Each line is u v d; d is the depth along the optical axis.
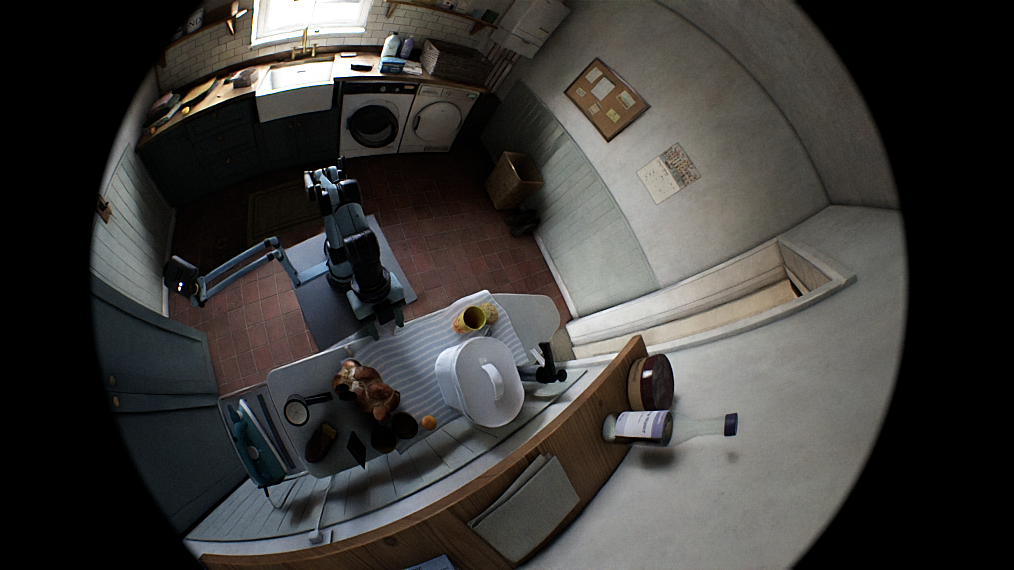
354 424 0.546
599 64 1.291
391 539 0.136
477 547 0.171
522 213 2.425
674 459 0.258
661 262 1.557
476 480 0.231
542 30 1.305
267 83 0.681
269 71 0.649
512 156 2.175
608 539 0.172
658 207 1.455
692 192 1.207
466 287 1.924
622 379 0.403
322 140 1.346
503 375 0.618
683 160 1.173
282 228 1.262
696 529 0.103
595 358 0.963
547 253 2.465
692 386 0.417
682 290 1.325
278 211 1.265
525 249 2.415
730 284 1.026
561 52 1.478
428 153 2.238
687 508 0.147
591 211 1.927
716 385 0.353
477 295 0.931
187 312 0.618
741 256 0.941
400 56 1.267
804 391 0.125
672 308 1.412
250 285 1.029
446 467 0.568
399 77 1.181
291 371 0.499
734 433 0.152
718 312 1.092
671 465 0.249
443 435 0.839
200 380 0.480
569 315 2.405
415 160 2.119
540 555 0.186
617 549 0.146
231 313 0.887
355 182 0.301
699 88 0.829
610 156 1.617
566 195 2.077
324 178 0.373
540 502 0.227
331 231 0.536
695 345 0.572
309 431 0.460
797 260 0.446
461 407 0.584
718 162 0.973
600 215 1.870
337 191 0.282
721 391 0.324
